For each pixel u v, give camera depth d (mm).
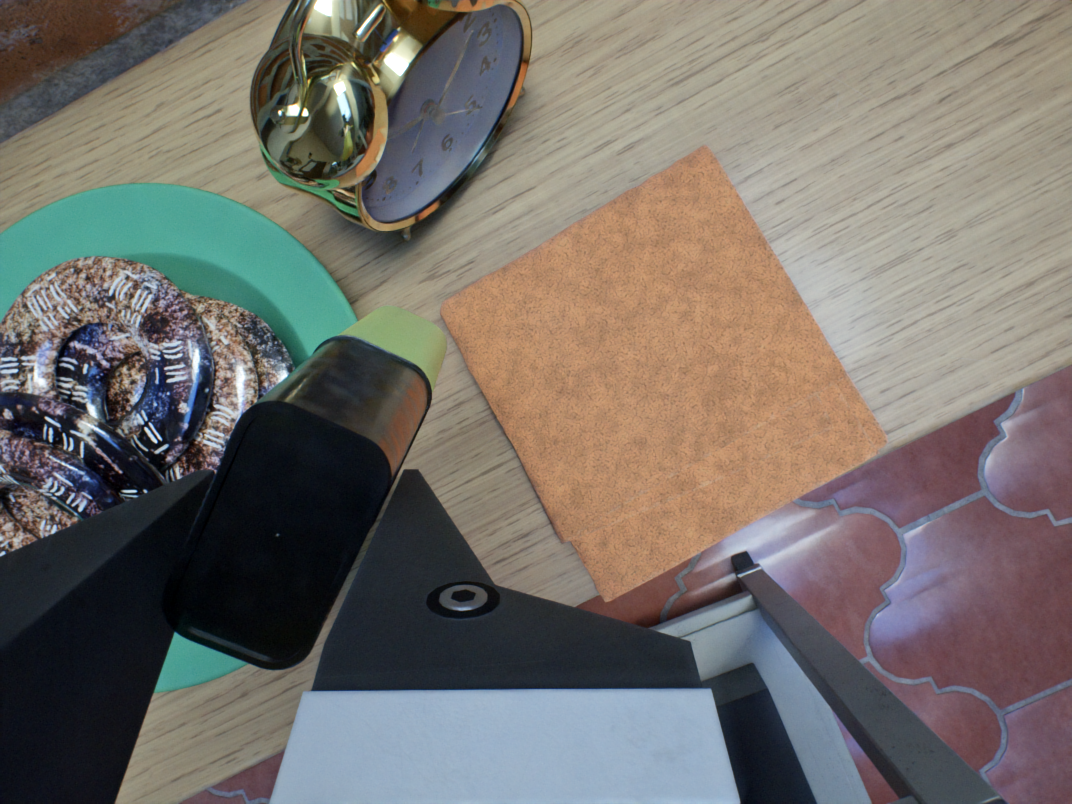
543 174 371
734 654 933
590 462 354
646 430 351
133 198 358
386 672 76
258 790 1221
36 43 357
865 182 353
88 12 354
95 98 400
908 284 349
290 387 113
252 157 389
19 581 92
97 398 343
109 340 339
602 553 355
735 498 350
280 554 111
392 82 261
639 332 354
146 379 330
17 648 81
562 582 362
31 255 367
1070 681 1094
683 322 351
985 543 1111
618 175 367
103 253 367
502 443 368
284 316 357
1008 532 1108
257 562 111
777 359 346
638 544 354
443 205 376
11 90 376
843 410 346
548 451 355
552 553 363
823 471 346
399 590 90
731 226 351
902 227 350
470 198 375
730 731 833
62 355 342
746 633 932
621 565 354
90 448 306
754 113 360
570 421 356
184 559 110
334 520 110
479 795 62
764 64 361
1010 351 343
